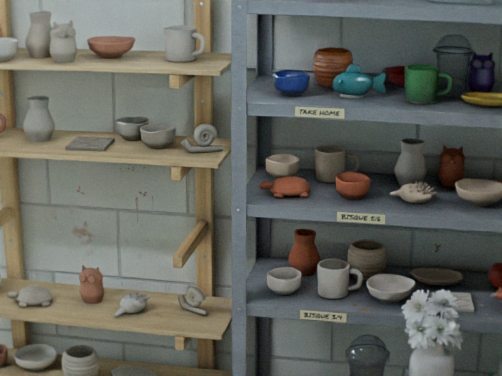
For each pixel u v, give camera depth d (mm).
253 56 2681
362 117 2332
